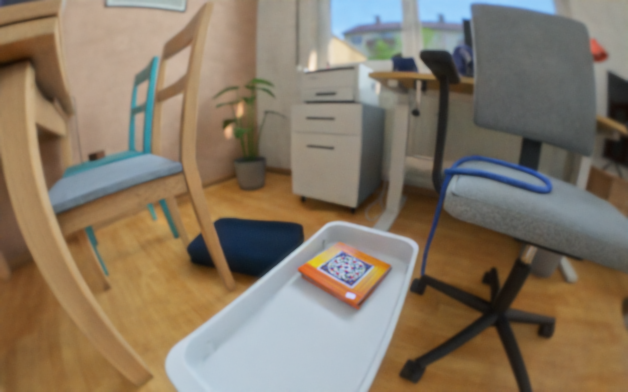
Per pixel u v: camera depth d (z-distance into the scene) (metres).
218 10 1.268
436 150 0.417
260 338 0.239
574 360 0.181
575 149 0.286
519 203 0.196
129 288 0.597
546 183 0.248
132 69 0.934
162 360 0.382
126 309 0.506
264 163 1.591
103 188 0.302
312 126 1.134
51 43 0.092
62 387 0.155
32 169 0.131
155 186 0.417
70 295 0.190
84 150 0.815
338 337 0.242
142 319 0.489
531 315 0.339
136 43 0.881
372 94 1.138
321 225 1.107
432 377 0.356
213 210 1.269
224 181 1.815
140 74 0.782
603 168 0.470
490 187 0.240
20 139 0.104
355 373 0.192
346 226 0.435
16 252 0.425
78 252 0.716
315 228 1.078
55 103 0.309
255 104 1.920
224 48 1.461
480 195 0.231
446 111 0.386
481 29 0.385
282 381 0.184
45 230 0.158
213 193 1.552
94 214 0.306
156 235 0.965
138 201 0.389
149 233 0.977
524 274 0.318
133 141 0.911
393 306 0.284
